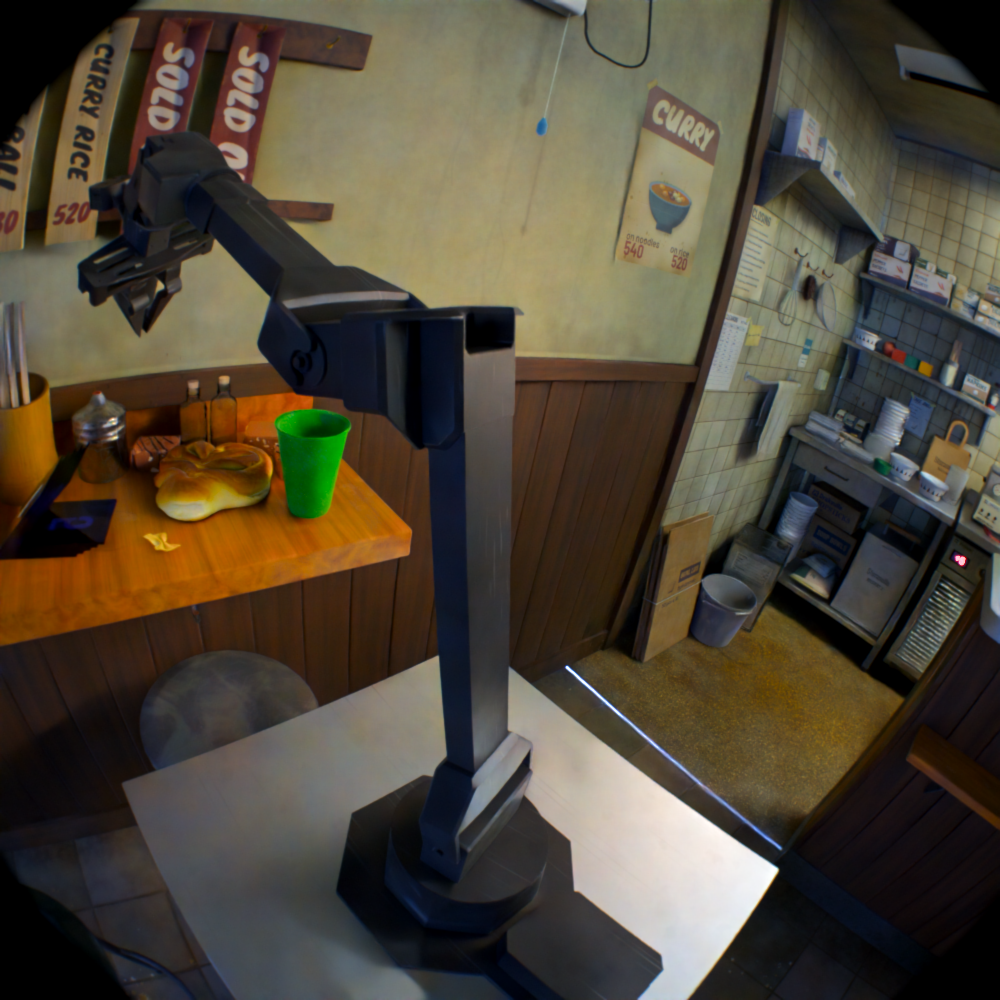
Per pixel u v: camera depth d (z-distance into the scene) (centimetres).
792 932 96.3
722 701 176.6
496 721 32.1
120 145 44.1
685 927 38.0
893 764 90.2
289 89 54.3
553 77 73.7
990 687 73.2
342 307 26.5
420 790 40.1
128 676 79.0
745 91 105.8
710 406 163.0
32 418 44.2
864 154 163.0
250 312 68.8
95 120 38.3
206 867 34.2
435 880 33.0
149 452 59.0
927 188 177.5
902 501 224.9
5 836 64.3
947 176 166.7
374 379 21.3
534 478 125.6
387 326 20.7
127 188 33.2
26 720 65.7
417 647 127.6
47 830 72.8
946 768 73.1
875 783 93.5
